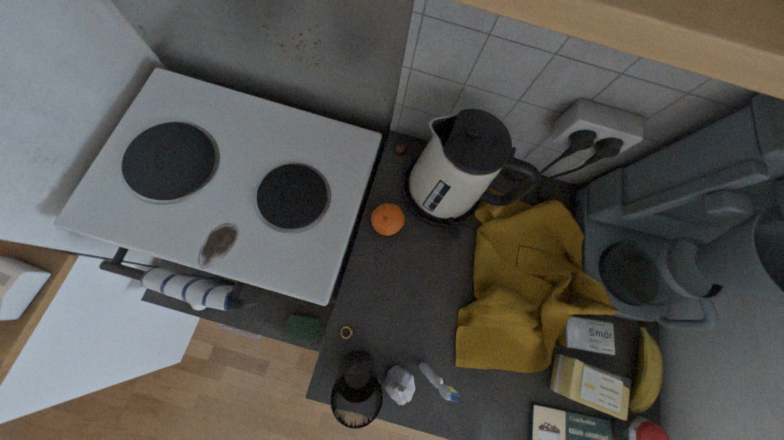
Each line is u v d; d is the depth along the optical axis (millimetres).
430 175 514
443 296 598
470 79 494
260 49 567
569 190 695
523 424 544
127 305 907
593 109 463
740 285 398
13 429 1181
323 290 563
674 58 173
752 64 165
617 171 576
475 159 442
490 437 533
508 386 560
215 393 1278
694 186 424
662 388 585
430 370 487
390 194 652
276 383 1309
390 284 595
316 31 492
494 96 514
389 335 567
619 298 583
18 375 655
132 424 1220
